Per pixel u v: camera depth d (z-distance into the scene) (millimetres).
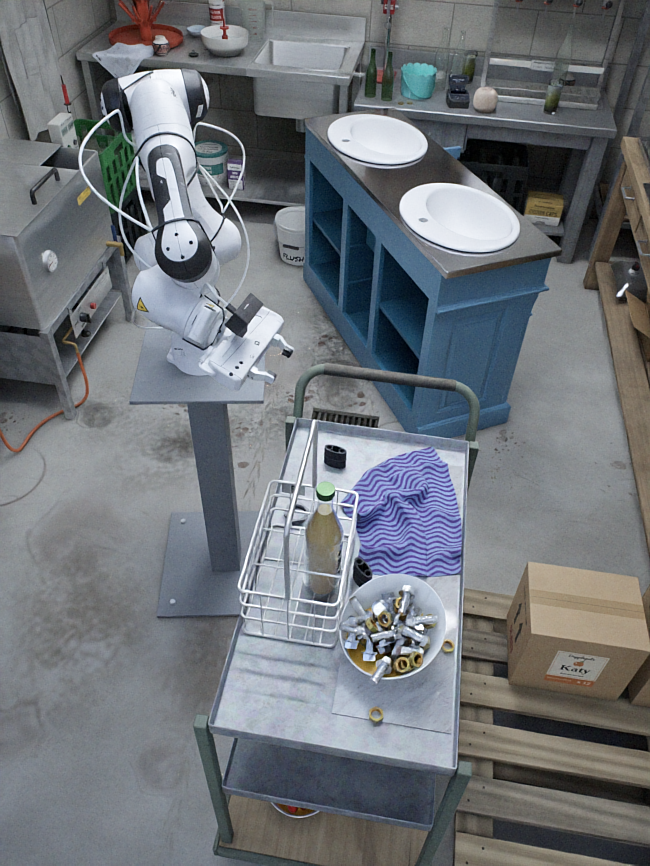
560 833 1985
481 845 1820
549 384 3354
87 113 4020
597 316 3762
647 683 2004
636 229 3149
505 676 2309
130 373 3302
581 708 2086
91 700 2204
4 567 2533
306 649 1370
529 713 2074
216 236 1647
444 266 2437
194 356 1836
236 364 1309
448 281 2479
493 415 3083
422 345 2724
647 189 3040
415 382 1808
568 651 1953
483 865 1788
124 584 2501
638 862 1941
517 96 3817
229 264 3992
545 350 3538
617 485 2916
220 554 2467
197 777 2055
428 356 2700
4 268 2574
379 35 3987
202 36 3686
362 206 2928
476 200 2825
